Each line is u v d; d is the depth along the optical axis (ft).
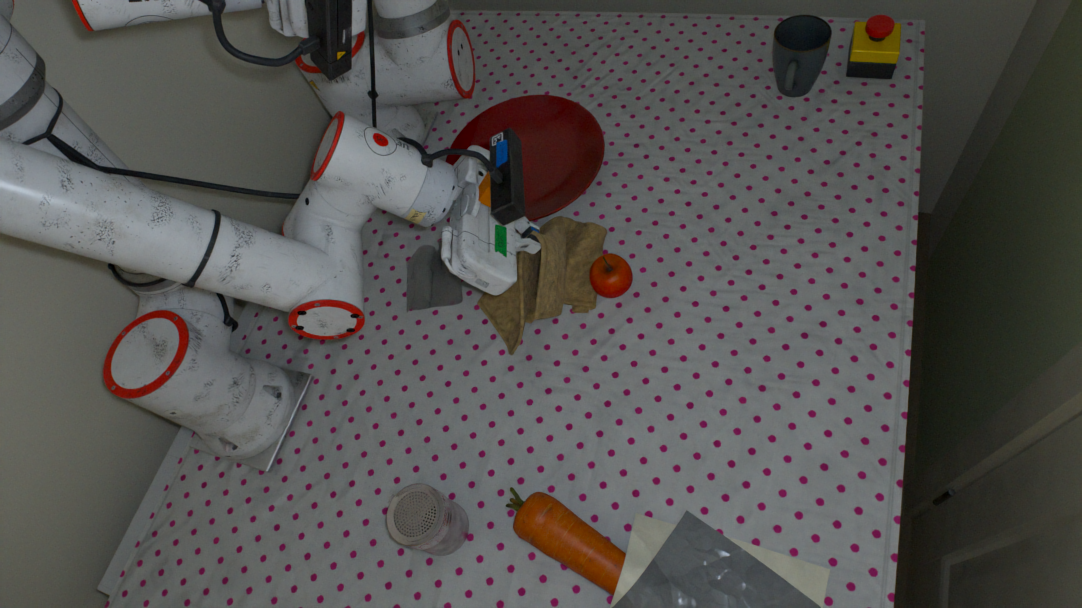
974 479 3.570
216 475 2.991
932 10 4.159
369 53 3.124
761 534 2.372
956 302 4.552
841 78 3.314
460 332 3.076
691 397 2.680
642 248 3.080
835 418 2.512
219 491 2.947
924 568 4.156
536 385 2.859
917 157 2.992
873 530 2.295
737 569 2.324
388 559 2.628
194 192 3.384
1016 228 3.622
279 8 1.960
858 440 2.454
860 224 2.890
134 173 2.228
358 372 3.093
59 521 2.971
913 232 2.815
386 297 3.271
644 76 3.622
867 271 2.776
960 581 3.520
